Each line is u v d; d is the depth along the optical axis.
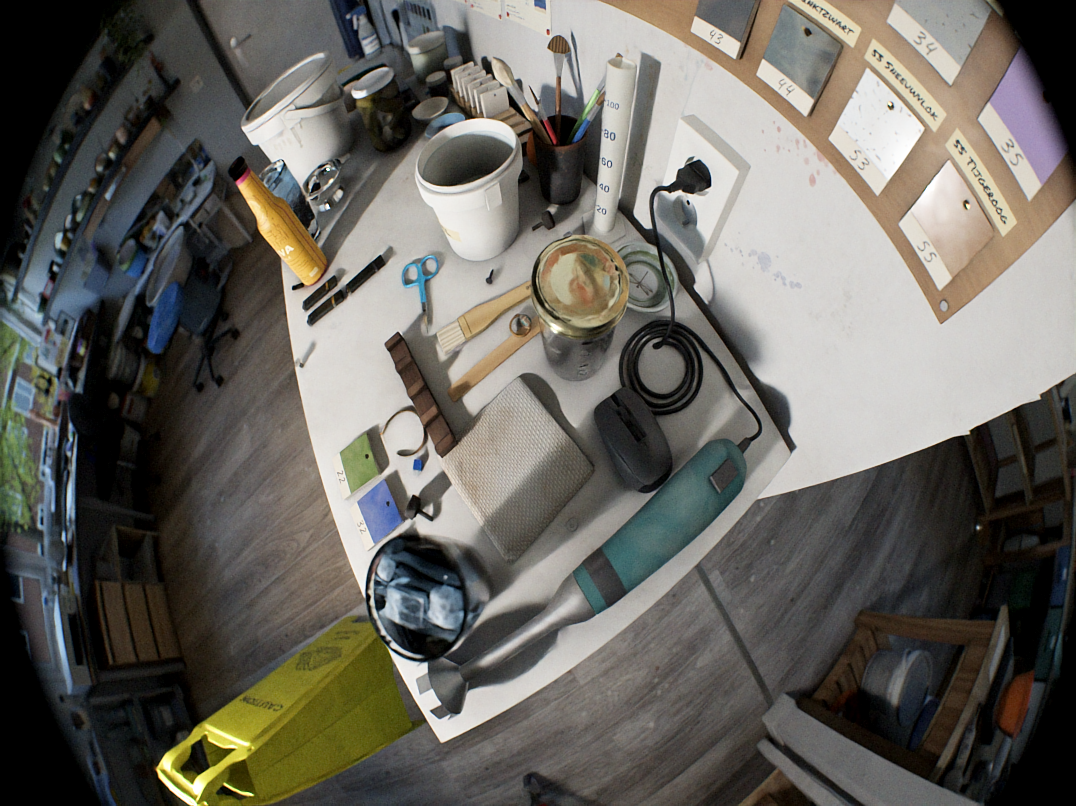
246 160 1.407
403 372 0.387
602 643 0.313
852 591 1.006
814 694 0.852
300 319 0.435
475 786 0.887
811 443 0.336
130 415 1.215
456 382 0.392
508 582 0.334
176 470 1.250
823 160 0.175
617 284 0.279
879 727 0.644
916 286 0.144
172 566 1.081
